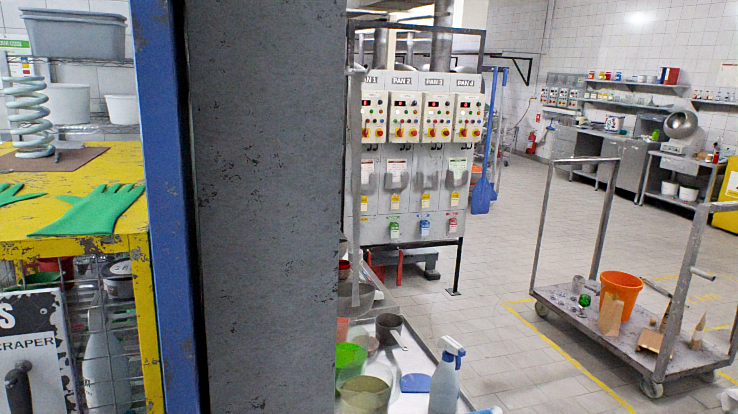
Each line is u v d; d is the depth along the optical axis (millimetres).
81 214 831
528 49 9744
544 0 9219
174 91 531
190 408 651
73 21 2114
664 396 2764
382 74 3136
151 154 541
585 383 2843
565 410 2608
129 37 2639
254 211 690
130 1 492
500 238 5195
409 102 3139
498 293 3924
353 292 978
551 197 6984
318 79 665
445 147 3449
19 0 2434
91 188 1000
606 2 7827
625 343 2919
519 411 2583
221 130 642
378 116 3097
